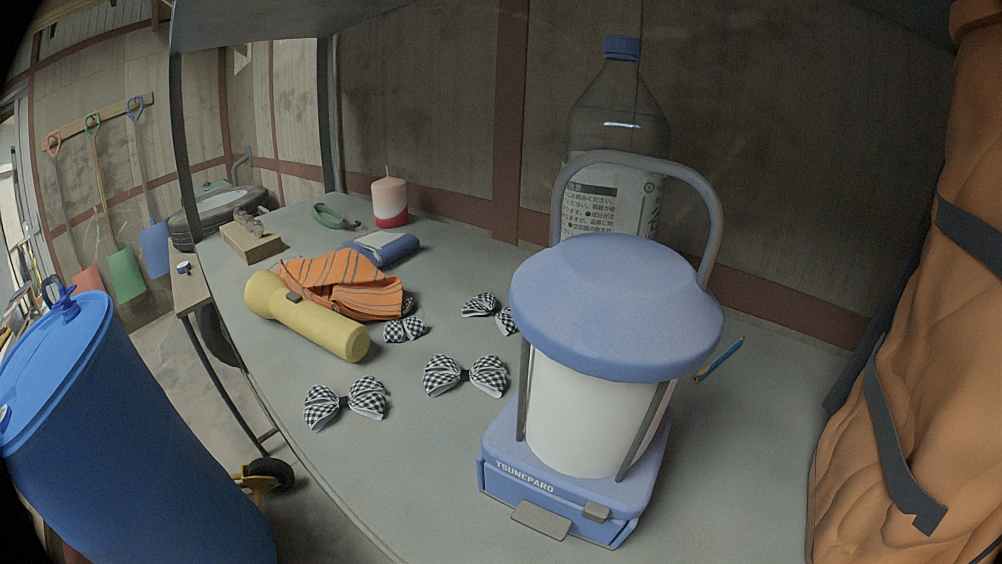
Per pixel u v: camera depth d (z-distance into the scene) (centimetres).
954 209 7.3
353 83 72.2
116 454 20.2
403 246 51.3
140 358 37.9
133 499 20.1
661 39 35.6
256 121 125.3
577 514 16.5
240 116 142.8
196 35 32.3
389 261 48.9
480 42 49.9
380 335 35.9
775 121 31.8
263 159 130.9
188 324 65.7
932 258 9.5
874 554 6.5
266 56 100.2
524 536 18.2
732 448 23.7
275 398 25.7
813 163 30.6
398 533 17.4
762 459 22.1
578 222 27.8
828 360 32.6
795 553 13.6
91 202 86.2
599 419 13.7
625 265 13.4
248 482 74.5
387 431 25.0
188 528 30.3
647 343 11.1
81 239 83.0
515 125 52.7
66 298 22.4
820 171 30.4
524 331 13.2
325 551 71.2
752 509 18.1
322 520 80.7
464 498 20.5
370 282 41.8
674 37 34.5
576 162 13.6
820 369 31.3
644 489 15.4
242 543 44.7
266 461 79.6
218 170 173.2
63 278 70.5
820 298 35.2
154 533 21.4
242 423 85.4
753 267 40.2
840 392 19.9
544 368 14.6
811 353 34.2
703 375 31.4
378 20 60.0
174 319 153.9
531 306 13.1
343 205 76.9
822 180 30.6
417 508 19.4
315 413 23.9
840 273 32.4
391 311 36.7
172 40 28.3
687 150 40.0
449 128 60.8
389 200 60.9
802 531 15.0
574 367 11.7
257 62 108.0
